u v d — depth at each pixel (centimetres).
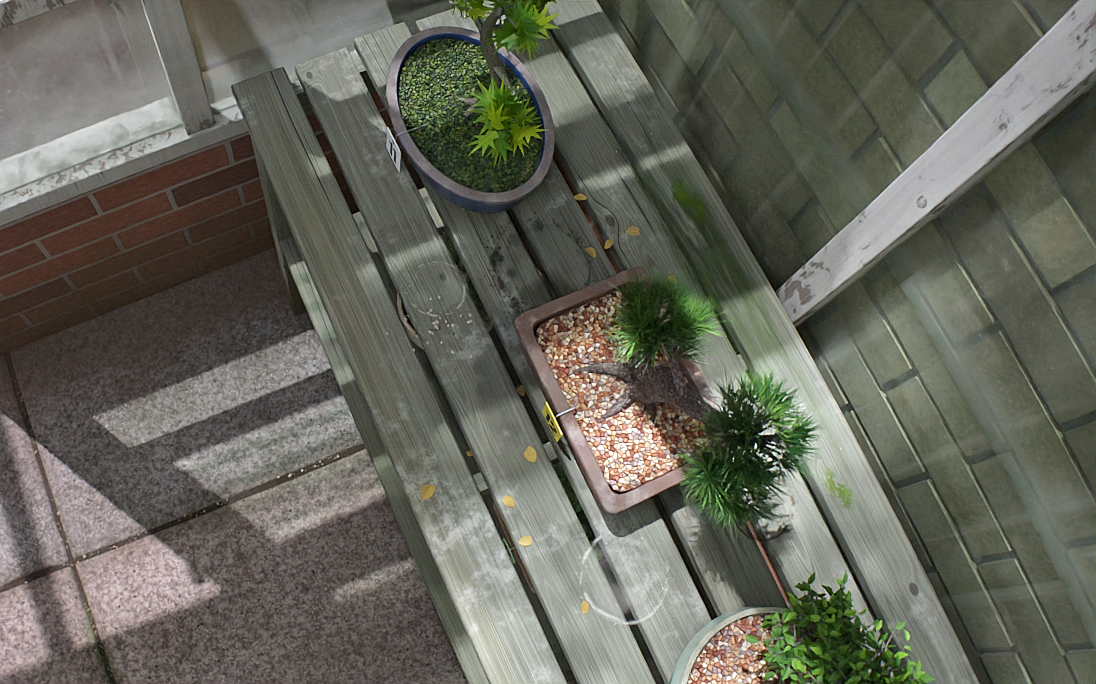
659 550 93.2
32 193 133.8
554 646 125.3
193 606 161.0
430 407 98.5
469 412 98.3
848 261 91.3
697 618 90.7
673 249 105.1
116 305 178.6
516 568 129.1
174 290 182.0
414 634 159.6
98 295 171.5
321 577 163.0
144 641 158.7
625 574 92.3
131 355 177.3
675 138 110.3
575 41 115.1
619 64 113.9
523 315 94.9
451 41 108.0
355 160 108.7
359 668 157.5
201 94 129.1
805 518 94.2
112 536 165.2
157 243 163.1
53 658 157.2
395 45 114.5
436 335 101.3
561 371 93.5
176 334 178.9
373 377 99.6
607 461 90.3
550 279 104.9
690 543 93.4
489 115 91.8
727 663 83.9
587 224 106.1
